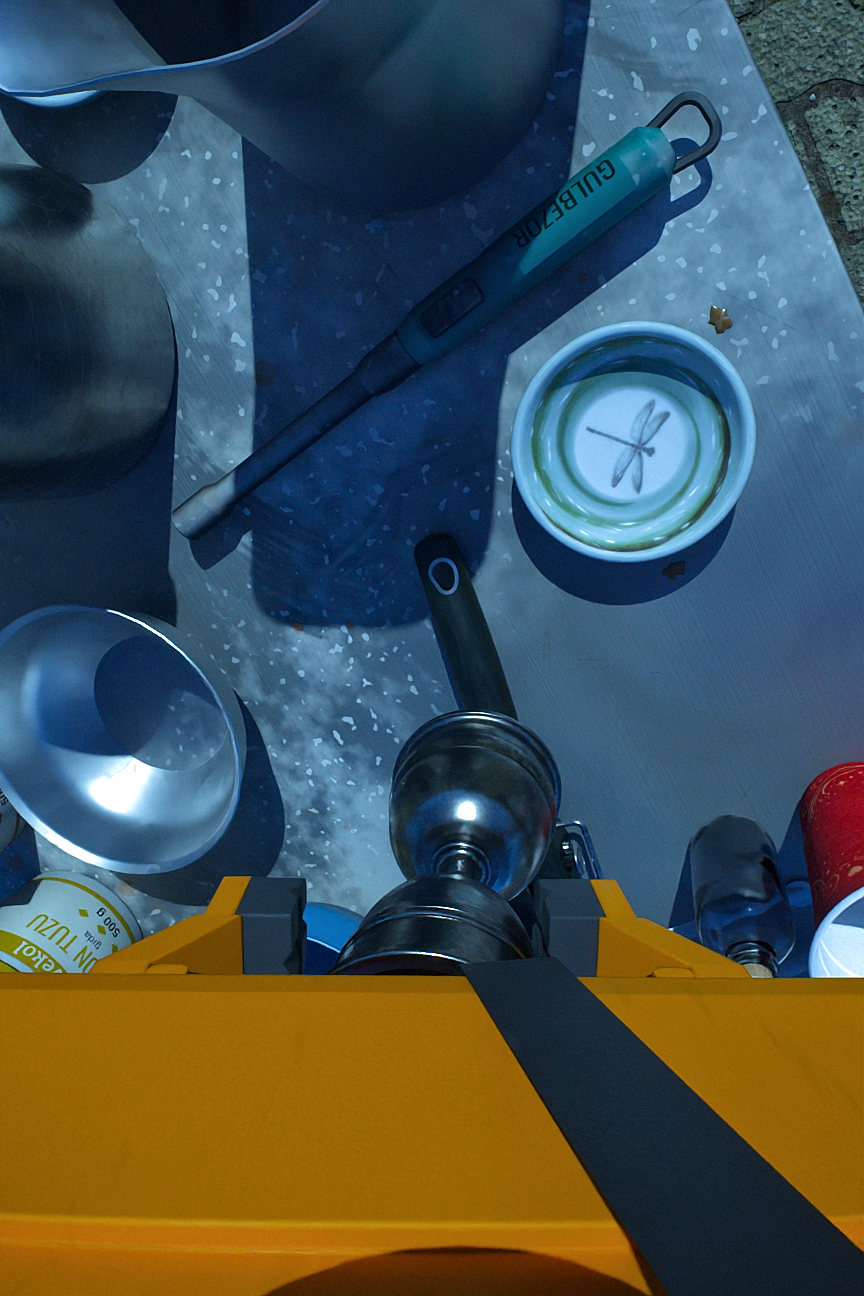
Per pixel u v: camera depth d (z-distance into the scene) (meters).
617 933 0.130
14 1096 0.078
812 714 0.368
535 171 0.324
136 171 0.363
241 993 0.095
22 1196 0.067
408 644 0.407
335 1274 0.063
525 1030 0.082
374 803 0.443
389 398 0.368
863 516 0.336
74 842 0.437
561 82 0.312
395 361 0.342
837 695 0.363
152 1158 0.071
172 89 0.208
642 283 0.328
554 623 0.384
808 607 0.353
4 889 0.538
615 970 0.131
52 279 0.315
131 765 0.468
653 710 0.386
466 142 0.289
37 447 0.331
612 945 0.131
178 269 0.373
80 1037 0.087
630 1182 0.056
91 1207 0.066
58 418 0.331
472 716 0.208
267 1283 0.062
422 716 0.418
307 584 0.409
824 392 0.325
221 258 0.366
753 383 0.330
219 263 0.367
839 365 0.320
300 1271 0.063
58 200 0.338
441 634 0.376
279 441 0.369
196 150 0.353
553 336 0.343
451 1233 0.065
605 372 0.333
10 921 0.466
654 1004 0.094
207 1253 0.065
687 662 0.375
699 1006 0.094
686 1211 0.052
